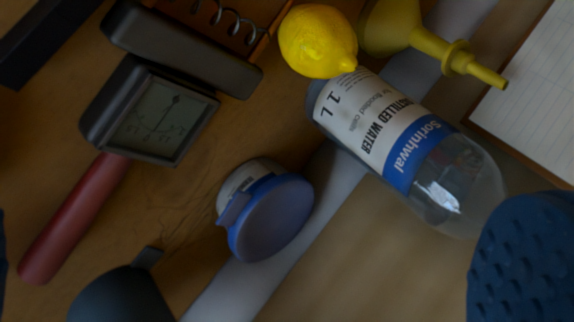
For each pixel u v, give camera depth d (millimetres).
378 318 446
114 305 410
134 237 443
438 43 510
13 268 375
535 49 501
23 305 393
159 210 450
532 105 470
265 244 488
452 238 460
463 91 539
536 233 65
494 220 75
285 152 539
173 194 454
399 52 615
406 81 588
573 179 420
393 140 441
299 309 477
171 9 384
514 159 478
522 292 66
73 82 353
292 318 474
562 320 58
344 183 545
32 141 349
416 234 474
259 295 511
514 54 507
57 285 407
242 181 478
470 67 486
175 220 468
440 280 444
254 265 532
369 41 539
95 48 355
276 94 496
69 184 381
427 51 517
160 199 446
